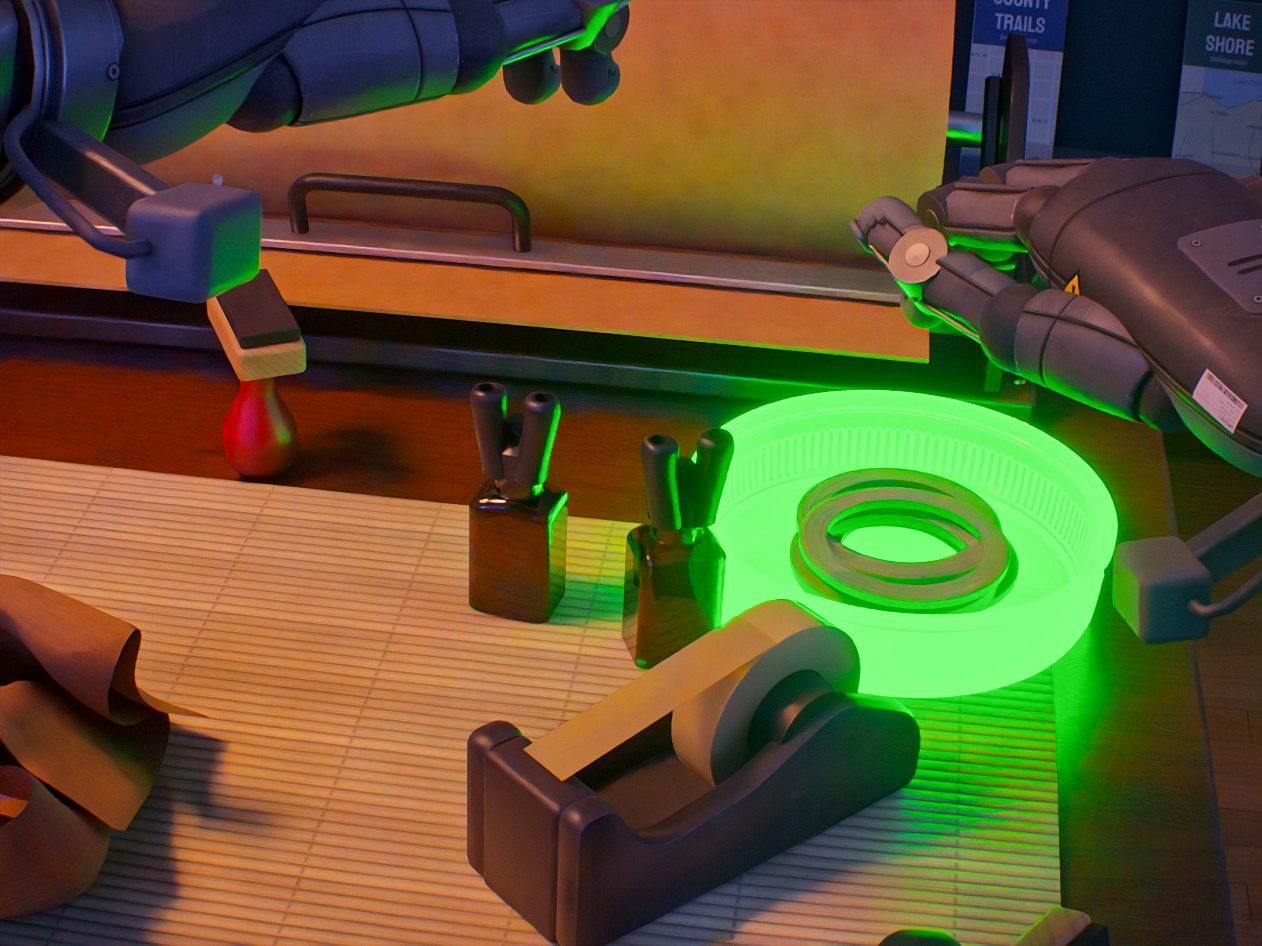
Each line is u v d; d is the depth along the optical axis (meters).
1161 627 0.522
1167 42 2.536
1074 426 0.993
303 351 0.882
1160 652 0.845
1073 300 0.640
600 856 0.669
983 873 0.728
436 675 0.813
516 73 0.656
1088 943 0.609
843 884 0.722
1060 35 2.525
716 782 0.724
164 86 0.495
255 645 0.824
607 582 0.868
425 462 0.947
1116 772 0.781
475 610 0.849
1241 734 2.325
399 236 1.002
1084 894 0.725
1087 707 0.814
